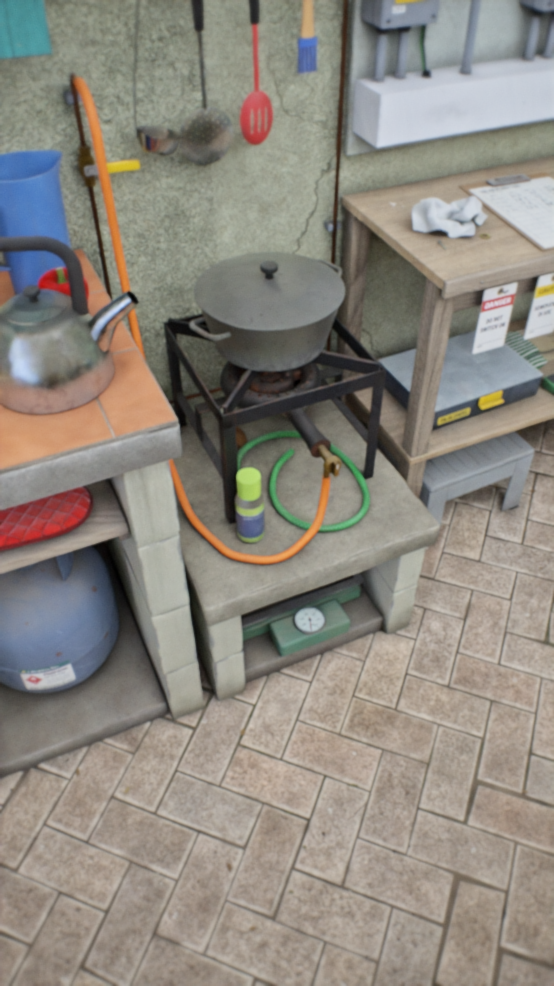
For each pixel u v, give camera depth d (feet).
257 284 4.592
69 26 3.977
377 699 5.653
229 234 5.182
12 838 4.928
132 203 4.757
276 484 5.420
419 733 5.458
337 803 5.096
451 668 5.855
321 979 4.355
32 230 3.945
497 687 5.720
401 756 5.344
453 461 6.449
